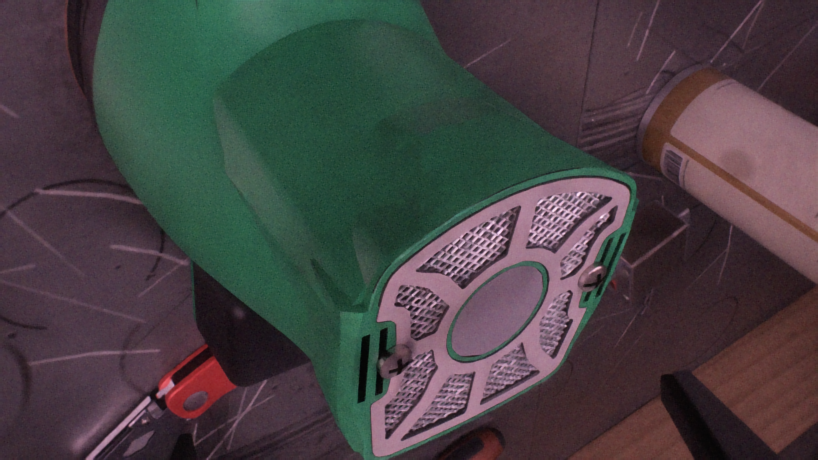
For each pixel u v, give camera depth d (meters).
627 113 0.440
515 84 0.371
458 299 0.164
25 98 0.242
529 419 0.611
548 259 0.175
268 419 0.414
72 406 0.328
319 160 0.168
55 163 0.261
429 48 0.208
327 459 0.472
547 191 0.159
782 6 0.468
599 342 0.602
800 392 0.749
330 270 0.154
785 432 0.720
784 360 0.775
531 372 0.208
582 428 0.690
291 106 0.180
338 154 0.167
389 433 0.182
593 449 0.714
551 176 0.157
